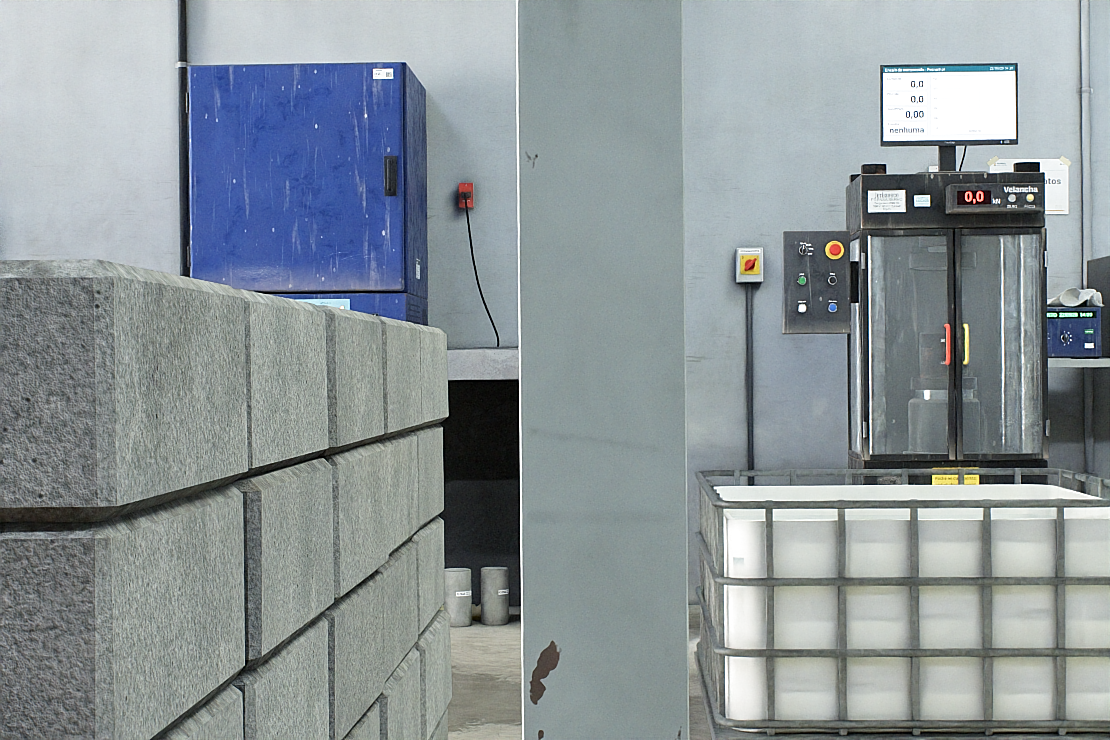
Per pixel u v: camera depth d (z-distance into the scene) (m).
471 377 6.412
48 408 0.561
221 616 0.712
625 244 1.884
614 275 1.885
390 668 1.225
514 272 7.158
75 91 7.227
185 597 0.656
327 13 7.187
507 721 4.802
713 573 4.023
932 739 3.886
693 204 7.129
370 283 6.442
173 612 0.639
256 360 0.790
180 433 0.645
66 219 7.229
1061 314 6.596
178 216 7.211
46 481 0.561
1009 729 3.915
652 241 1.883
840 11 7.106
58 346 0.561
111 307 0.565
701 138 7.128
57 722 0.561
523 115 1.888
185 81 7.181
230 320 0.729
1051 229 7.074
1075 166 7.070
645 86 1.883
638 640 1.884
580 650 1.886
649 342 1.883
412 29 7.174
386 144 6.439
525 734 1.888
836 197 7.107
